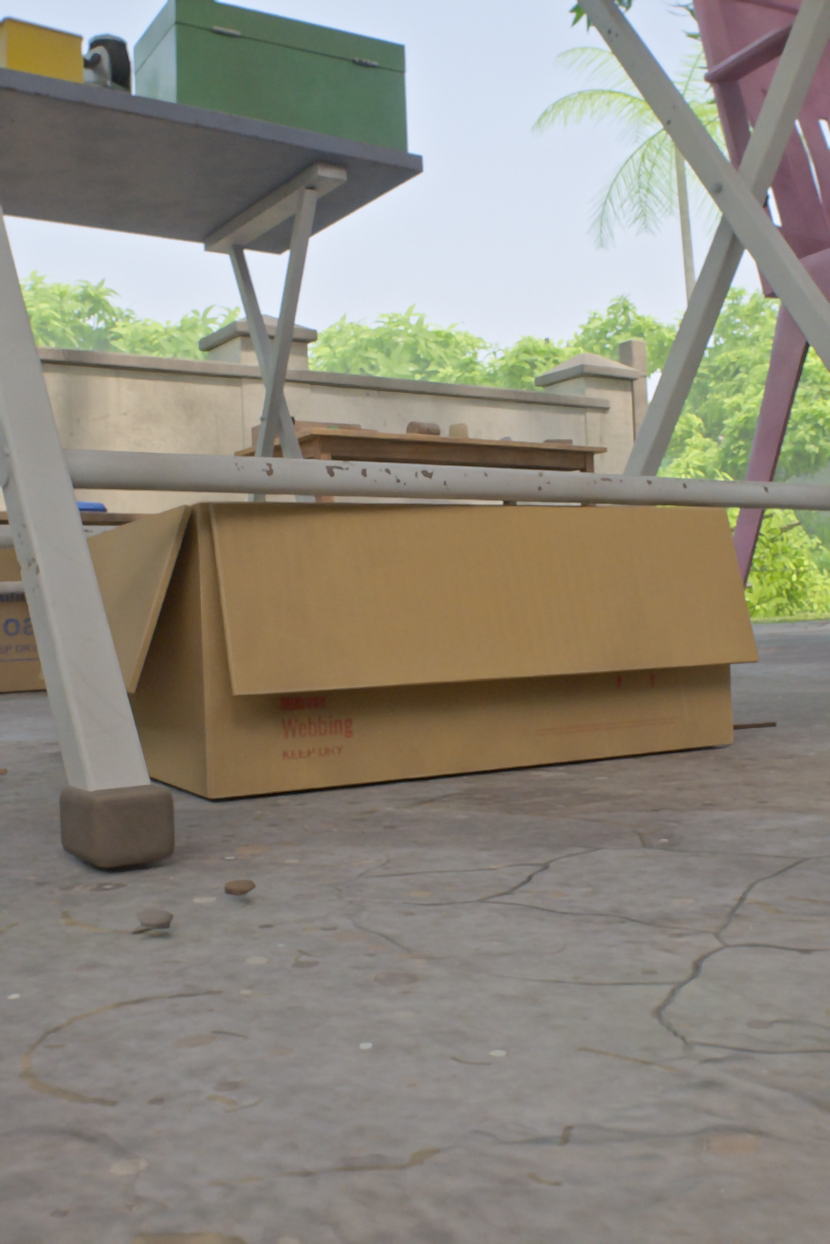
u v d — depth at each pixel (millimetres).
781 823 429
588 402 5579
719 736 661
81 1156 177
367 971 268
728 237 956
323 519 547
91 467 471
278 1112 191
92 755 395
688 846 395
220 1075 208
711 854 381
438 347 32858
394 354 32308
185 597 548
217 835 449
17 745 834
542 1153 173
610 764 616
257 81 1661
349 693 559
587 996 244
